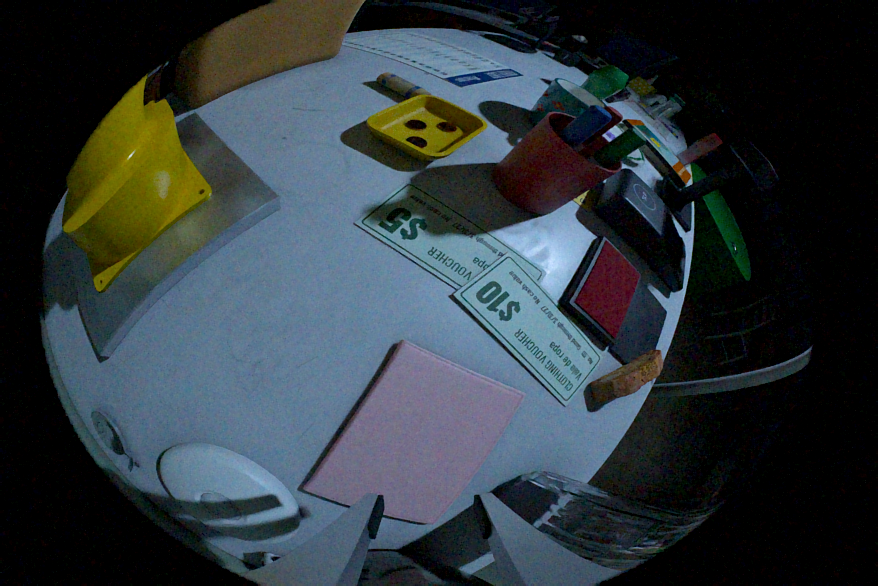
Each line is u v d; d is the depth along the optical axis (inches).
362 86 10.63
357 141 9.56
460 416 7.71
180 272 6.38
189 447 4.99
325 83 10.15
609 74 12.93
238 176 7.23
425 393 7.63
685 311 71.70
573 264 10.77
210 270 7.06
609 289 10.40
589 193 12.45
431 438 7.32
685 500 58.38
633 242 11.87
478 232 9.78
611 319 10.04
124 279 5.38
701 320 75.22
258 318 7.20
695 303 75.68
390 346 8.05
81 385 3.86
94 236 3.52
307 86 9.82
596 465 8.85
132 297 5.41
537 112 12.25
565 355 9.51
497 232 10.07
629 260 12.08
